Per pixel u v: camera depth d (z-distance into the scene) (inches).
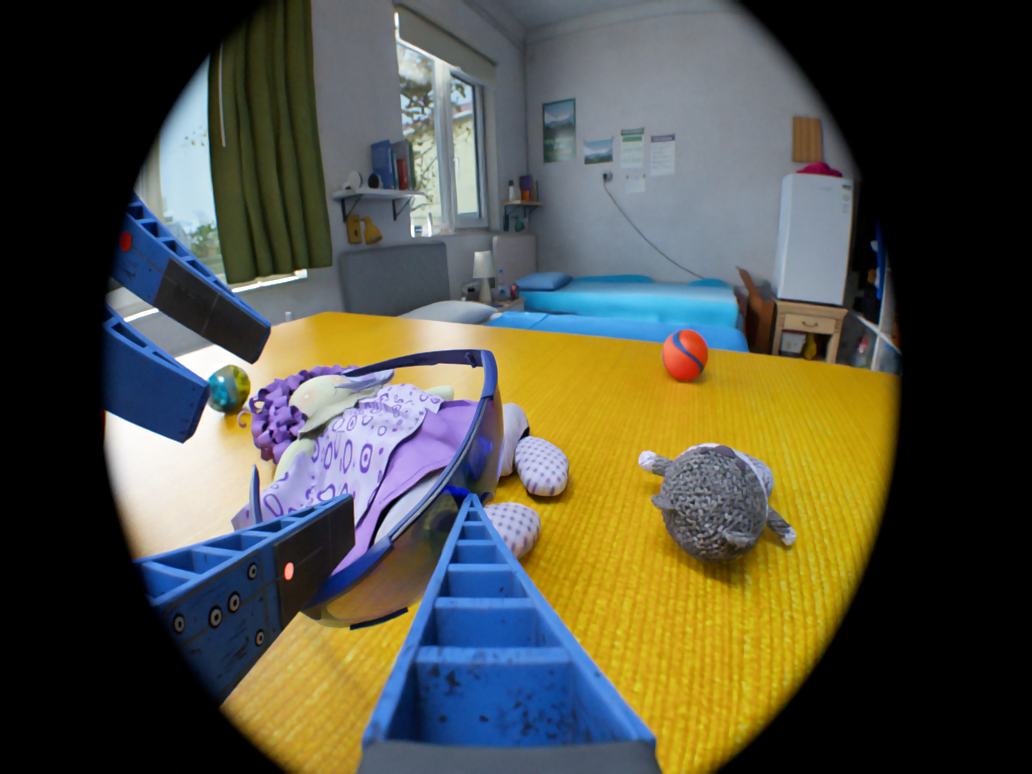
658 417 16.39
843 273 88.44
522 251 138.50
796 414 15.63
